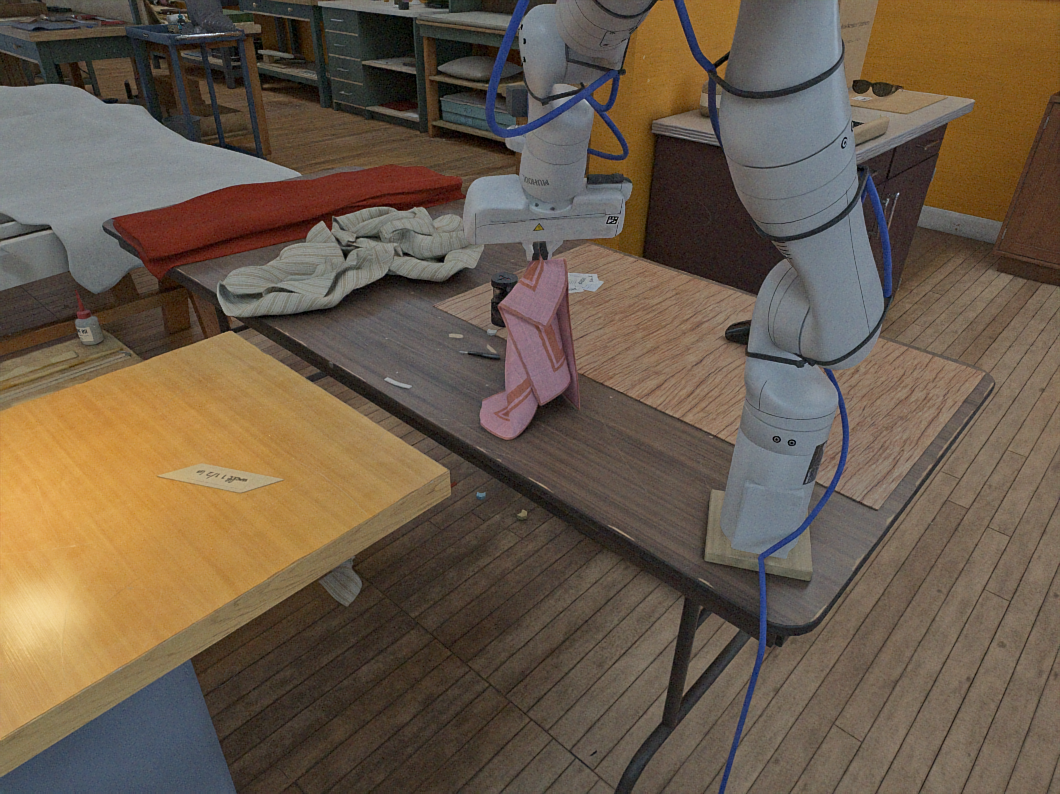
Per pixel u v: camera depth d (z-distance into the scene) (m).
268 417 1.038
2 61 5.376
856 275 0.623
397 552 1.876
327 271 1.438
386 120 6.074
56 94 3.103
